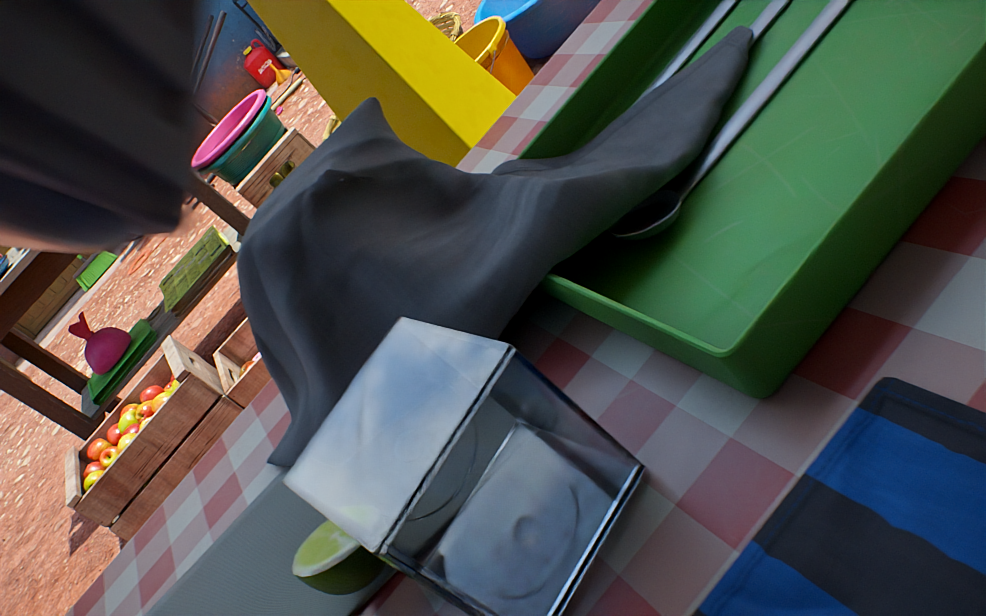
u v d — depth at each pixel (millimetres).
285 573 418
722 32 461
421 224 430
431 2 4226
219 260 2791
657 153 415
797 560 246
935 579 217
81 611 565
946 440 238
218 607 441
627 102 485
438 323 395
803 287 280
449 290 394
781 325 280
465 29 3536
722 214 362
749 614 245
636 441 320
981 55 285
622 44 485
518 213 392
